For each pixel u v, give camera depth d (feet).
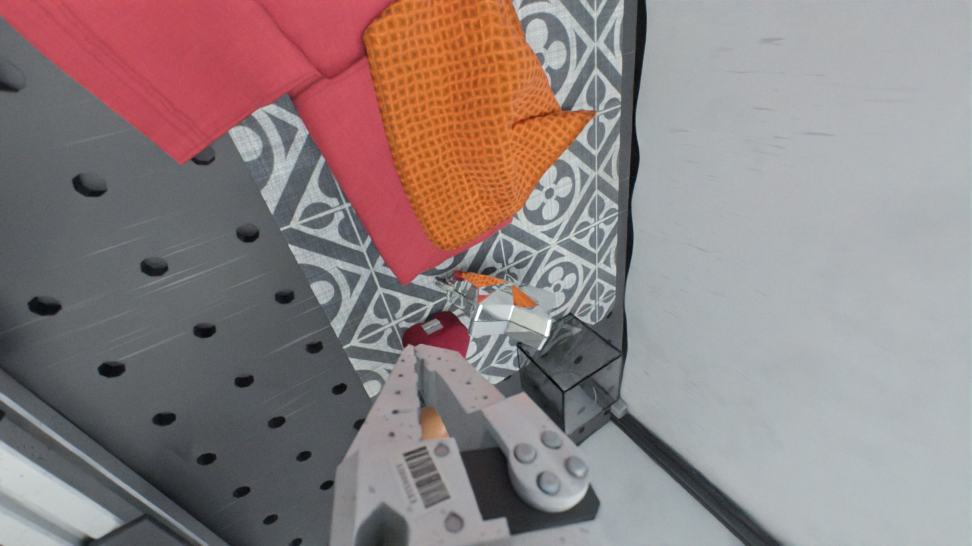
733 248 1.096
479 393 0.456
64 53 0.554
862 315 0.903
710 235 1.139
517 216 1.111
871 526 1.100
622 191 1.303
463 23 0.751
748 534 1.445
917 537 1.002
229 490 1.014
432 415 1.150
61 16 0.536
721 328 1.240
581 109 1.066
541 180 1.100
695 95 1.012
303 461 1.098
